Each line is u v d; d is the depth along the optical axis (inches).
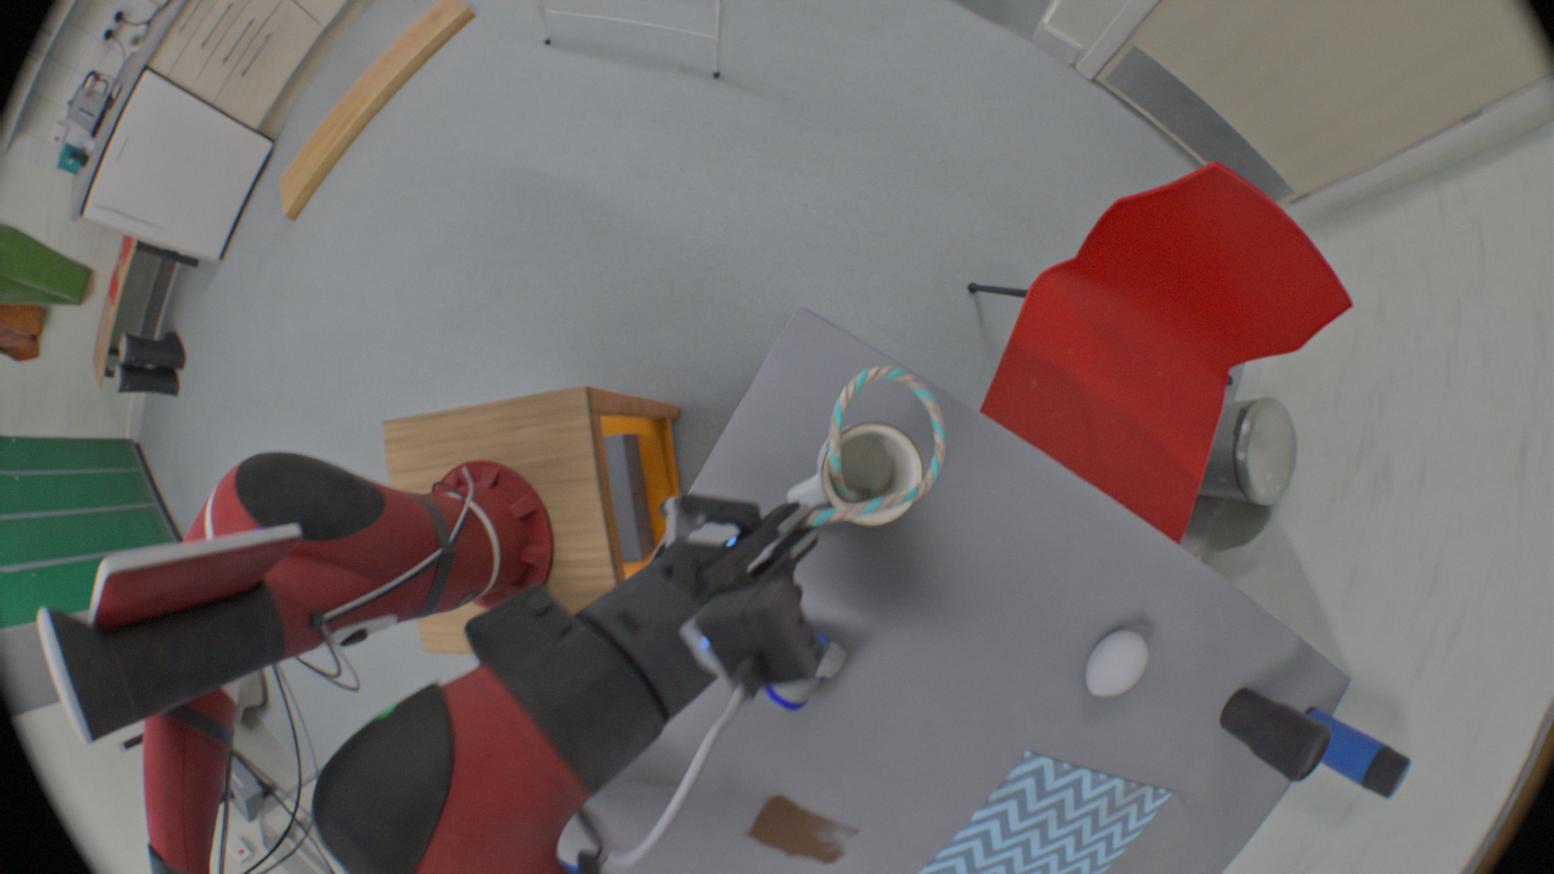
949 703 18.46
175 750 4.88
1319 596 25.79
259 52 34.36
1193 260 23.64
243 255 48.33
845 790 18.27
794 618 8.13
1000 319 48.10
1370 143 25.09
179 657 4.97
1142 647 16.52
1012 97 49.19
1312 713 17.44
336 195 48.61
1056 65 49.48
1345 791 12.99
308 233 48.41
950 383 47.83
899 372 15.37
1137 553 18.72
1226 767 18.15
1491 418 11.99
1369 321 29.21
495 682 7.06
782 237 48.33
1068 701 18.45
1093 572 18.69
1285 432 32.50
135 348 34.80
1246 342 25.50
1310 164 34.78
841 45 49.33
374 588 13.49
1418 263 22.46
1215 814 17.98
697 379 47.75
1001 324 48.08
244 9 27.08
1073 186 48.77
